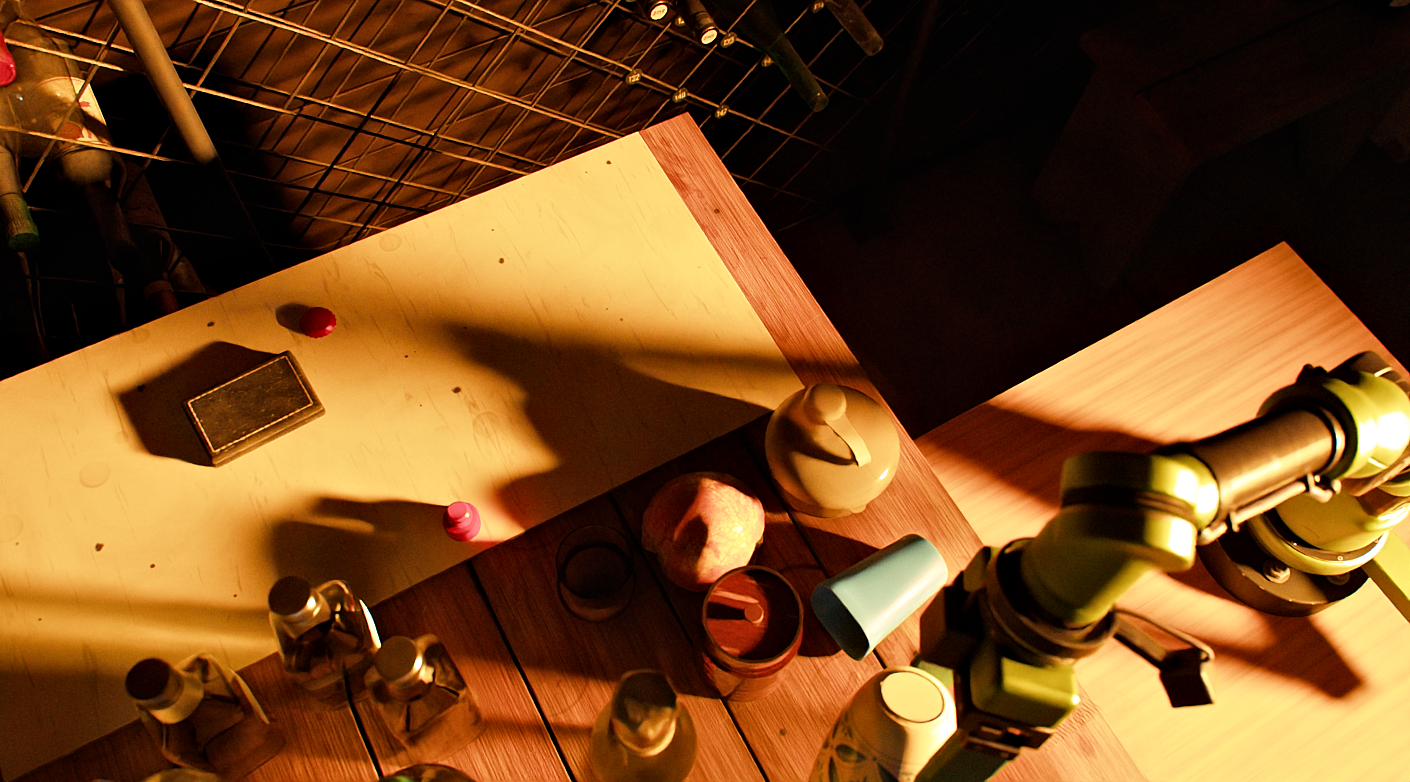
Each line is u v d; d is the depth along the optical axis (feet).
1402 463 2.478
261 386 3.320
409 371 3.432
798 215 6.851
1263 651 3.876
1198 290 4.509
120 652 3.024
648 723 2.156
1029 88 7.799
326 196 5.860
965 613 2.102
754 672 2.828
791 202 7.286
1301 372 2.485
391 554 3.178
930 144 7.547
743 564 3.122
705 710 3.052
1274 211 7.438
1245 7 6.177
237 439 3.243
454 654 3.084
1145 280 7.152
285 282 3.545
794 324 3.597
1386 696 3.829
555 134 6.352
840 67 7.214
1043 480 4.113
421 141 5.875
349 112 5.476
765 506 3.318
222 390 3.308
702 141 3.899
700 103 6.784
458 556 3.184
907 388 6.731
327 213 5.966
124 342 3.426
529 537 3.240
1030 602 1.998
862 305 6.971
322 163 5.490
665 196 3.766
